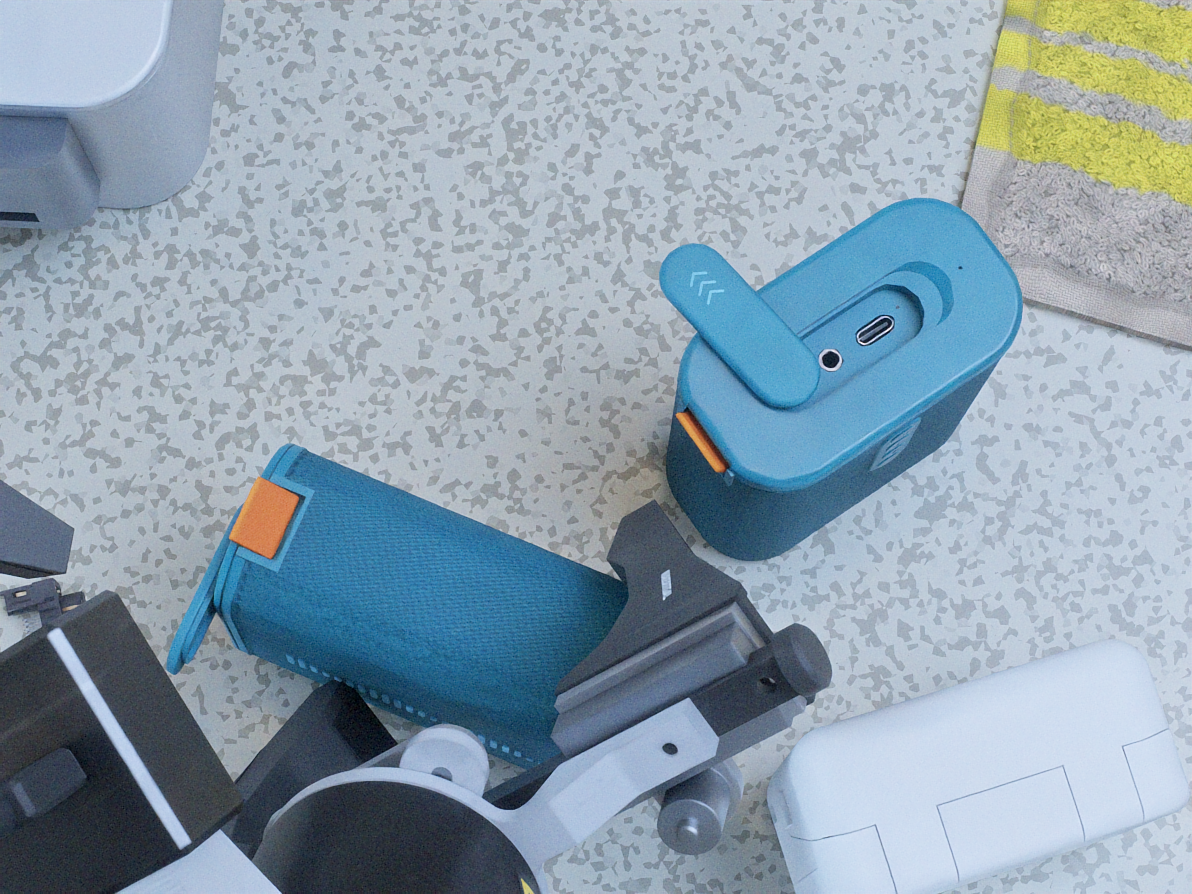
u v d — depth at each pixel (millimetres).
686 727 472
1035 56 657
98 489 636
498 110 657
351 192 652
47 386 641
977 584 632
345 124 656
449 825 469
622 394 642
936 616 631
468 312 646
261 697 625
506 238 650
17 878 416
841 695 626
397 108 657
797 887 600
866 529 635
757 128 657
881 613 631
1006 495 637
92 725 405
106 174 624
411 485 636
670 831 486
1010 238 647
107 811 408
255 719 624
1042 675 549
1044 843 540
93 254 648
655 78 659
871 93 659
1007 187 650
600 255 649
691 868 617
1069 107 654
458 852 464
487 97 658
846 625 630
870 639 629
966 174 655
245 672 626
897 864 539
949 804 541
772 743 624
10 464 637
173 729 417
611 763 477
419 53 660
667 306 647
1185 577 633
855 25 663
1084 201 649
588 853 618
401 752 485
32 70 579
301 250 649
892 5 664
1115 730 545
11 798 391
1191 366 645
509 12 663
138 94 584
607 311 646
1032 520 636
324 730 578
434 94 658
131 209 651
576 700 492
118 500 635
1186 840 619
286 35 661
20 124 584
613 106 658
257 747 622
